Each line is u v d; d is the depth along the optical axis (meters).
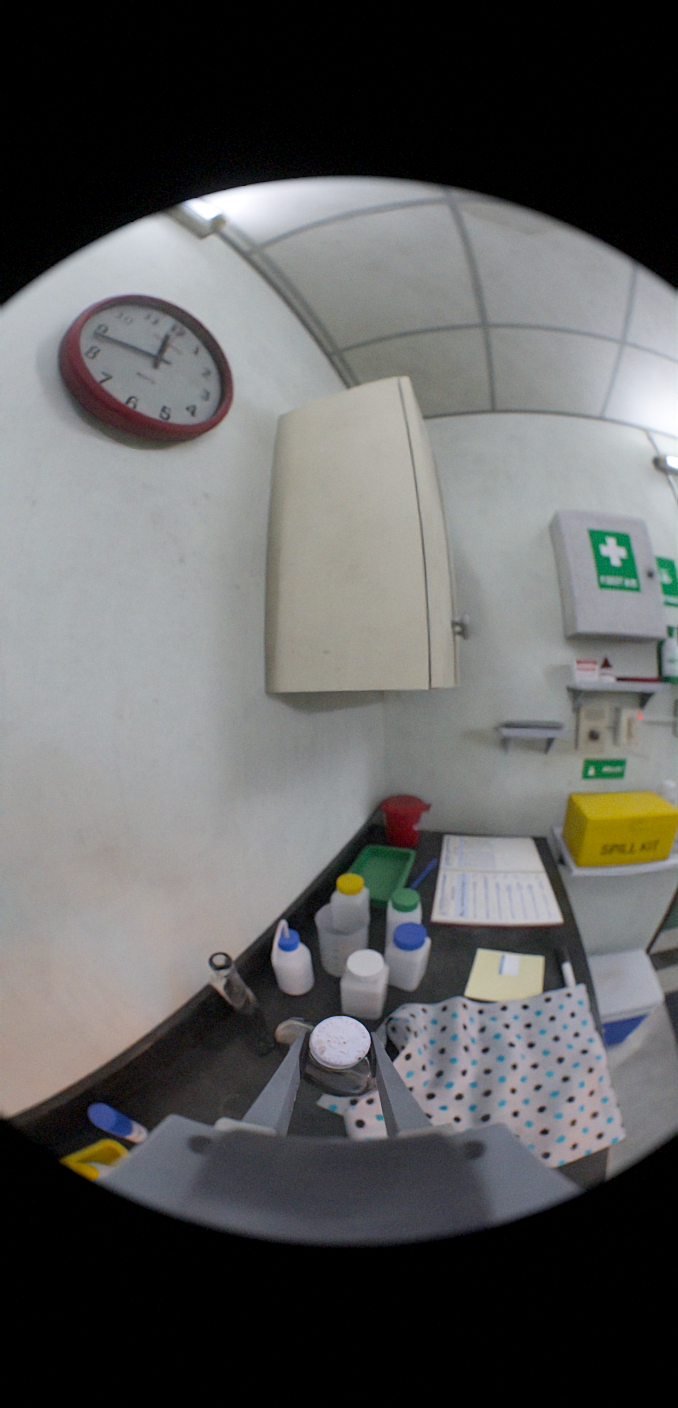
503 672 0.896
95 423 0.138
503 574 0.859
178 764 0.312
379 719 1.026
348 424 0.365
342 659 0.408
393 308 0.325
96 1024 0.126
